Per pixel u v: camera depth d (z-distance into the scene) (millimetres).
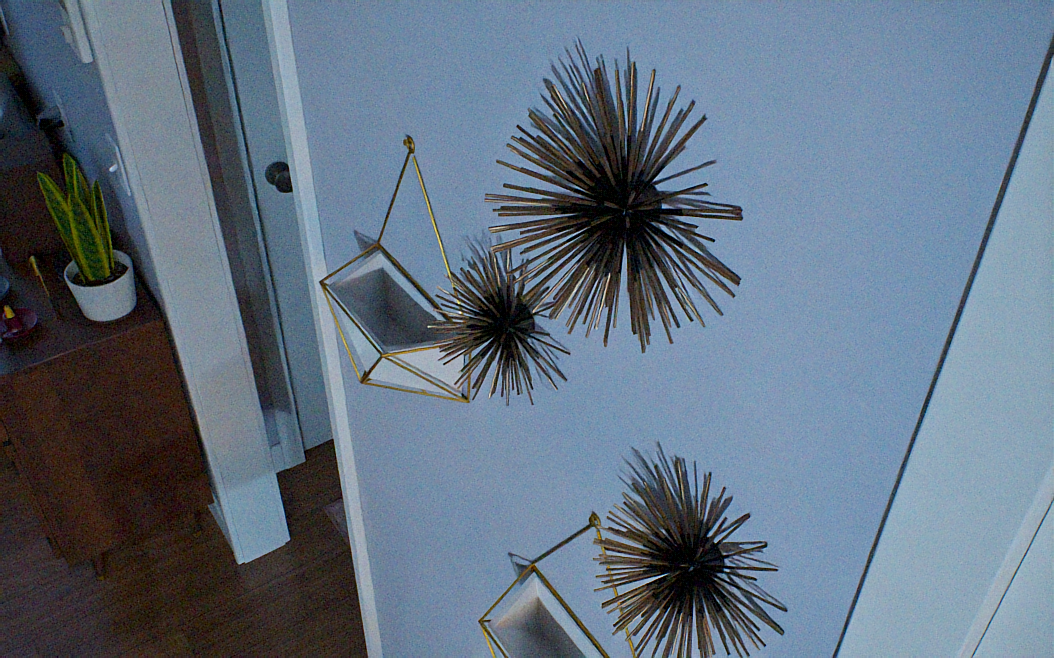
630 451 741
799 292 528
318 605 2717
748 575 667
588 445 794
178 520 2929
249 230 2534
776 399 576
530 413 865
